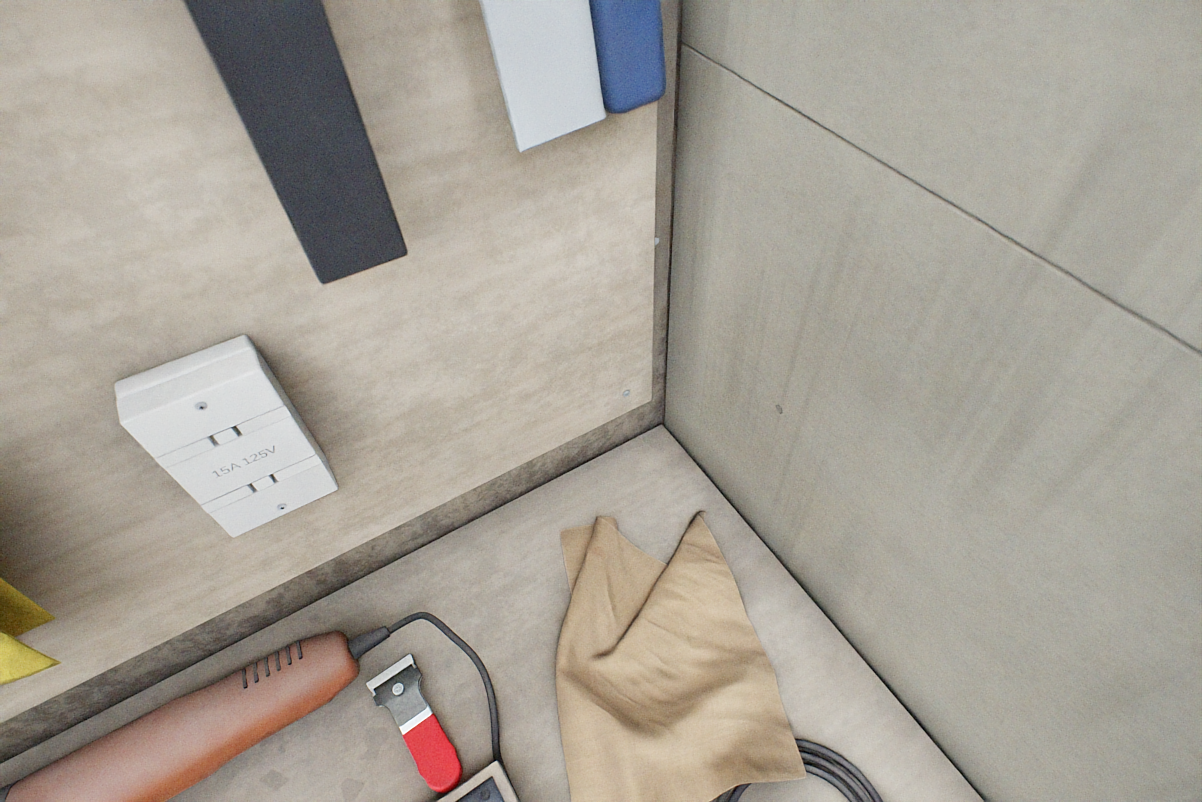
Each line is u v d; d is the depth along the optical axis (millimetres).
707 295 524
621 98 331
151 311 341
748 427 559
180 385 350
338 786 497
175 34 274
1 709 463
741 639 562
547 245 453
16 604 365
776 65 358
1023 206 274
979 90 269
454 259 420
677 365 627
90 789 443
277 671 495
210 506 400
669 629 562
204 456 374
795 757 496
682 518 638
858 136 331
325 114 244
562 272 477
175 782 464
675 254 540
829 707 528
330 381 430
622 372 597
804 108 354
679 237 523
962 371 338
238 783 499
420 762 498
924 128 298
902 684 523
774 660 552
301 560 530
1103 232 252
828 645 559
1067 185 256
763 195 413
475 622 576
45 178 282
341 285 389
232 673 551
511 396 536
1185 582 284
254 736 486
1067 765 398
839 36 316
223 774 503
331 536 530
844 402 433
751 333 493
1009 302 299
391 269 400
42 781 445
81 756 457
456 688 541
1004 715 429
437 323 446
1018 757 436
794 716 524
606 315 534
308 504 493
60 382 340
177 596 482
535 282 470
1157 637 307
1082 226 257
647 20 312
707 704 511
